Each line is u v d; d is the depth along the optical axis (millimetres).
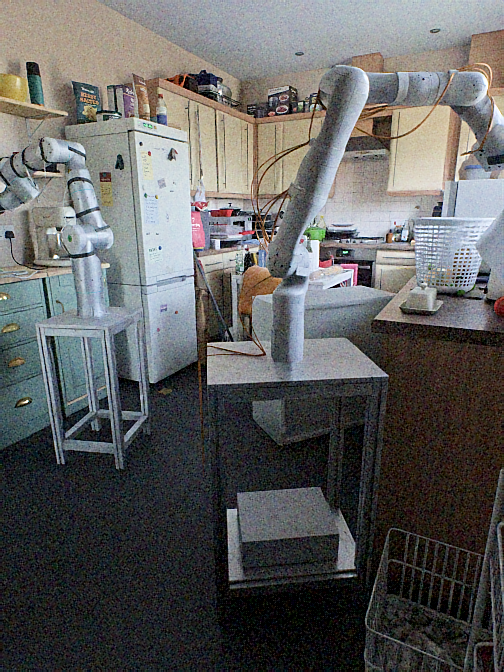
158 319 2939
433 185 3870
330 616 1302
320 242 4244
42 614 1314
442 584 1272
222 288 3702
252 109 4522
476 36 3516
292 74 4483
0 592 1391
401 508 1331
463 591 1248
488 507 1205
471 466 1197
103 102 3081
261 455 2166
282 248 1092
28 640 1234
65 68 2774
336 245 4128
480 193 1935
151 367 2962
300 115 4230
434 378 1181
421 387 1204
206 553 1545
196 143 3619
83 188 1892
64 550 1563
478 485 1202
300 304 1159
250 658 1180
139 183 2611
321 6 3028
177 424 2489
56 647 1214
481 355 1111
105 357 1861
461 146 3629
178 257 3056
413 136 3842
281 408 2189
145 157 2629
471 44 3545
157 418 2563
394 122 3883
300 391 1083
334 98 903
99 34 2978
